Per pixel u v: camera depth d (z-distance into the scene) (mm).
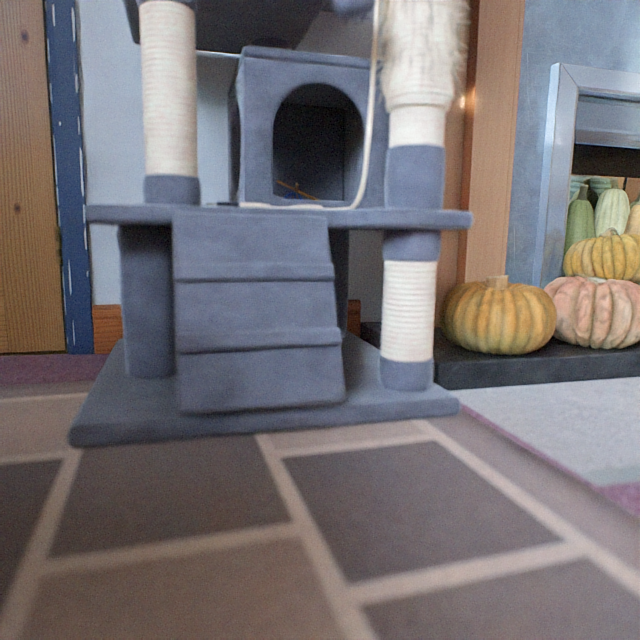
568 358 906
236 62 1048
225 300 642
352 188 1057
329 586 367
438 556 403
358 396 704
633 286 943
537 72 1146
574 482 531
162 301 754
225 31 893
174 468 544
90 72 983
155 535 425
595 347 968
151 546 410
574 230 1281
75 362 993
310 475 534
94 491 493
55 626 324
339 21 1087
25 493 486
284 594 358
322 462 565
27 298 1025
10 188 983
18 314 1025
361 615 339
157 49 682
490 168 1084
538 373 894
